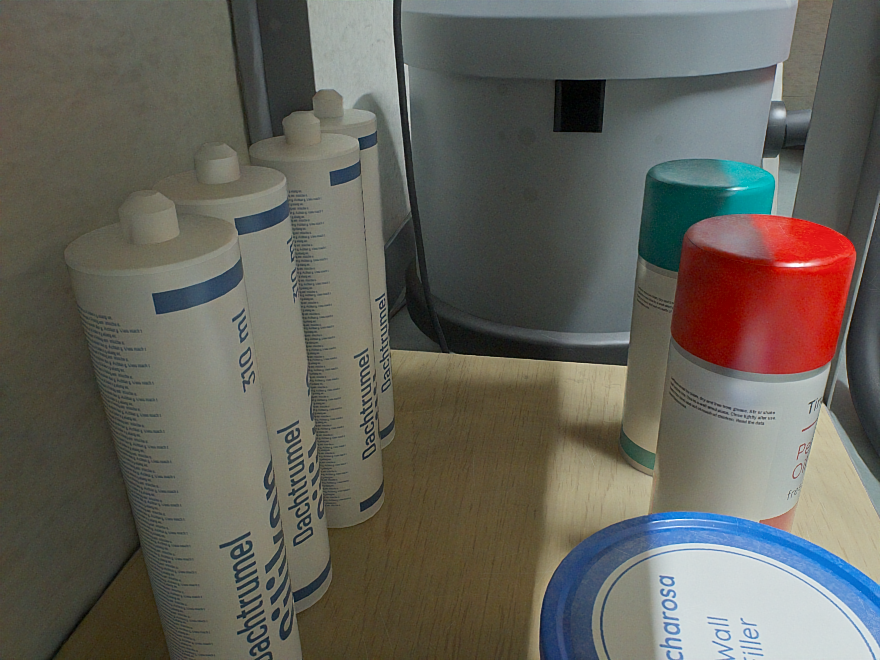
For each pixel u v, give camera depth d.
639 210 0.586
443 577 0.373
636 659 0.219
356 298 0.357
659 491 0.347
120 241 0.221
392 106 0.870
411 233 0.984
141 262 0.207
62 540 0.347
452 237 0.659
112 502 0.384
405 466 0.456
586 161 0.570
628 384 0.440
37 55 0.312
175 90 0.417
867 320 0.672
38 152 0.316
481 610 0.353
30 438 0.323
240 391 0.236
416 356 0.583
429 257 0.703
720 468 0.313
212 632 0.264
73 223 0.341
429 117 0.638
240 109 0.495
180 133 0.425
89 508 0.365
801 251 0.280
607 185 0.576
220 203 0.263
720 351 0.293
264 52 0.513
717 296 0.286
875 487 0.581
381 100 0.823
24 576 0.324
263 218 0.274
